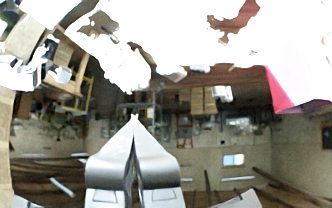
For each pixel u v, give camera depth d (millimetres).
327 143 1342
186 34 416
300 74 293
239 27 345
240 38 397
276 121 3788
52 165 4190
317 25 174
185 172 5089
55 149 4658
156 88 957
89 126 6934
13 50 263
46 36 613
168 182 53
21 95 668
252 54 447
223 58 548
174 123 5660
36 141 3572
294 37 288
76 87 1076
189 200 3654
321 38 211
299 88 307
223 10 288
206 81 815
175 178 54
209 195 2427
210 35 389
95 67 1898
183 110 5280
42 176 1955
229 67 621
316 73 243
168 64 583
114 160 53
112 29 369
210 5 278
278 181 2364
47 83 715
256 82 759
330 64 252
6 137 259
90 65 1813
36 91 843
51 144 4454
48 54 216
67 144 5538
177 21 355
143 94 2737
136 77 518
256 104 4066
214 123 5283
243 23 321
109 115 6137
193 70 608
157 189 52
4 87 250
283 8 200
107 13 293
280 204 1939
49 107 1117
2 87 236
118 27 364
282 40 336
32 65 154
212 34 383
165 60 577
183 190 5003
